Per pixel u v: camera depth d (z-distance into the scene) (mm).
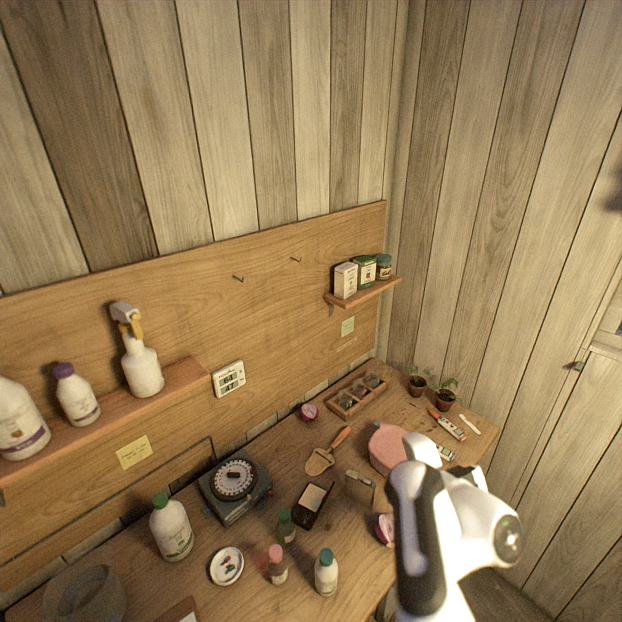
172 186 749
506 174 1008
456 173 1112
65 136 597
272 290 1038
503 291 1132
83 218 657
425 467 557
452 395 1271
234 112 787
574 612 1364
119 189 682
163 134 702
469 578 1585
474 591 1541
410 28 1063
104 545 922
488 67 950
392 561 884
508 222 1049
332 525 962
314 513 979
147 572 866
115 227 700
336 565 800
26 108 552
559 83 853
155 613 794
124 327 700
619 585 1189
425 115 1121
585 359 1024
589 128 841
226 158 812
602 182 858
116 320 749
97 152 636
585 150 861
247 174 865
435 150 1136
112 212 687
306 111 921
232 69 751
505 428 1306
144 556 898
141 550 910
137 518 1007
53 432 690
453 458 1148
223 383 1001
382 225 1317
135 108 653
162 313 818
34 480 747
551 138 902
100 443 824
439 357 1419
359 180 1163
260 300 1019
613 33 759
